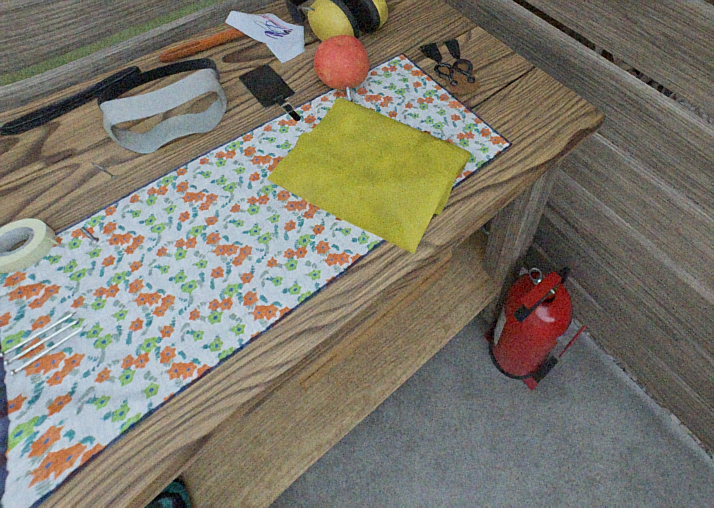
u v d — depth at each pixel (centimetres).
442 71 77.3
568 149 70.1
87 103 70.0
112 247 55.1
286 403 96.8
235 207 59.4
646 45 70.9
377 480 109.5
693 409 107.1
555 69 87.9
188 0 80.3
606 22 74.3
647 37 70.1
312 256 55.6
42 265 53.4
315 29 77.3
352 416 95.9
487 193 62.3
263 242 56.5
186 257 54.8
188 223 57.7
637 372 118.1
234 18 80.2
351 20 75.1
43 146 64.5
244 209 59.3
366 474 110.2
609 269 107.2
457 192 62.2
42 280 52.3
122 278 52.8
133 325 49.5
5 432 44.3
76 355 47.5
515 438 116.3
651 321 103.3
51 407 45.0
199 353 48.1
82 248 54.9
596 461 113.5
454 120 70.4
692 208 80.1
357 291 53.2
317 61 69.2
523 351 108.1
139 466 42.2
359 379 100.5
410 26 85.2
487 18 95.9
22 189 60.0
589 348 131.1
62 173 61.7
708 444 109.4
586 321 125.4
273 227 57.8
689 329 94.7
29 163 62.6
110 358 47.4
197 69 74.9
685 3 63.2
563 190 104.6
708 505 109.9
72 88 71.9
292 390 98.5
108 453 42.9
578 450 114.9
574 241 111.4
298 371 49.7
